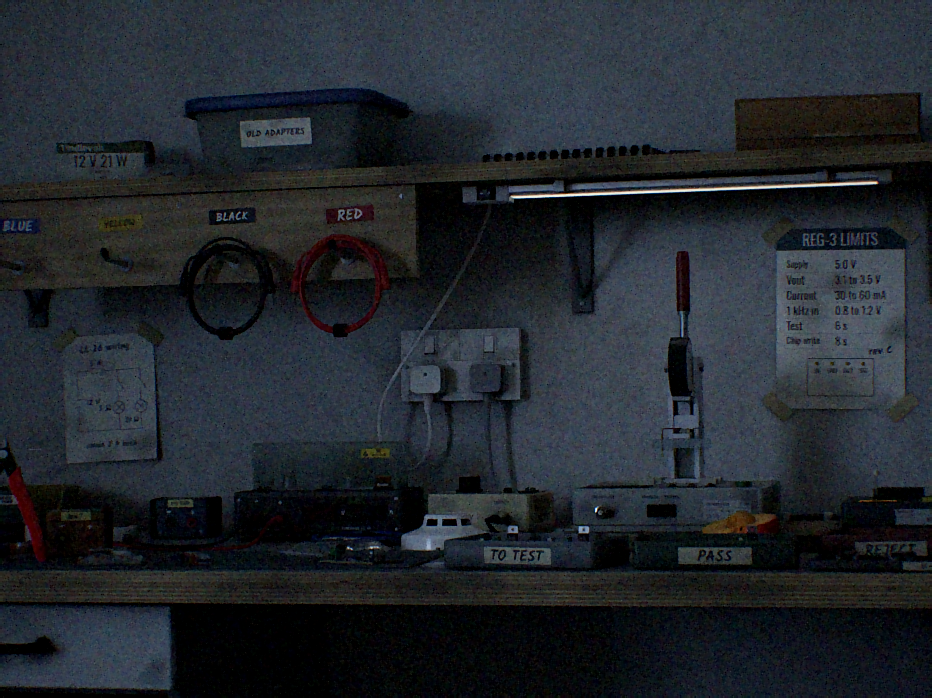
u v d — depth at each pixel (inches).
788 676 96.86
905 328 95.98
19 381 106.39
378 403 101.86
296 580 77.09
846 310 96.57
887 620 95.86
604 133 99.52
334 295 102.52
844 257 96.64
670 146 98.76
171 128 104.75
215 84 104.25
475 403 100.71
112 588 78.81
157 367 104.63
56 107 106.26
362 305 102.17
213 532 97.49
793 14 97.53
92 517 85.76
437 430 101.12
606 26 99.62
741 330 97.76
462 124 101.19
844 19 96.97
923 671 95.43
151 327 104.76
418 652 101.09
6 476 106.44
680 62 98.74
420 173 92.65
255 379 103.39
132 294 105.04
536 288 100.13
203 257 93.90
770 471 97.28
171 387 104.43
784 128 90.17
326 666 98.28
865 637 96.08
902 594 71.90
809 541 82.41
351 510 93.92
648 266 98.87
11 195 97.31
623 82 99.36
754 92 97.88
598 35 99.70
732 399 97.78
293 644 93.61
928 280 95.78
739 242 97.88
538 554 76.21
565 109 100.00
